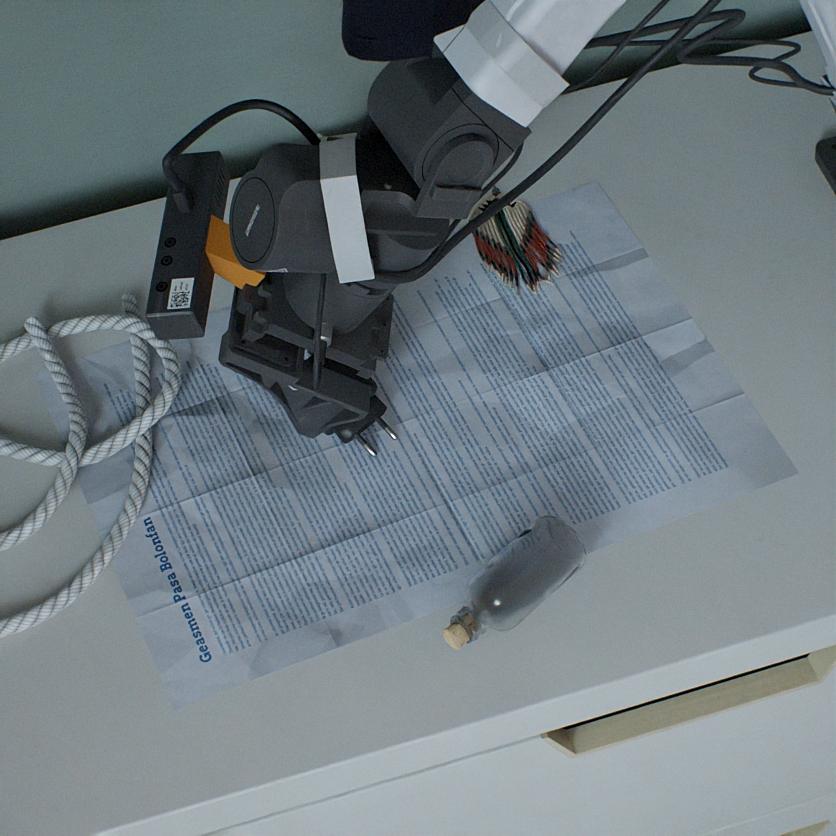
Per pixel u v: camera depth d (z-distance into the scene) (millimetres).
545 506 1511
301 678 1436
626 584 1467
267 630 1461
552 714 1425
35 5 1629
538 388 1576
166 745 1411
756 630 1438
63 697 1438
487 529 1502
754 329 1599
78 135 1722
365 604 1469
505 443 1547
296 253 1357
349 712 1418
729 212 1673
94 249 1690
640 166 1709
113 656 1456
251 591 1481
